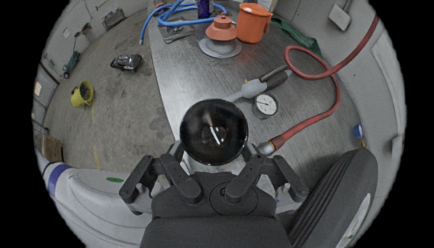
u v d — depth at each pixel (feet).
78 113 3.556
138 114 3.829
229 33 0.789
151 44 1.013
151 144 3.504
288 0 1.105
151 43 1.019
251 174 0.254
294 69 0.903
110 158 3.125
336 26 0.686
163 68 0.888
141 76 4.426
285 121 0.777
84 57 5.528
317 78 0.787
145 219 0.220
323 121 0.796
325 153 0.696
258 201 0.191
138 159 3.280
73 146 2.827
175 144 0.431
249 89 0.726
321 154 0.694
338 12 0.451
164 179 3.149
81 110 3.645
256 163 0.321
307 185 0.611
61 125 2.962
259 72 0.914
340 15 0.455
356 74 0.747
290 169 0.275
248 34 0.914
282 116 0.789
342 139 0.742
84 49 6.068
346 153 0.521
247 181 0.231
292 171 0.265
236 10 1.387
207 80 0.857
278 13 1.499
